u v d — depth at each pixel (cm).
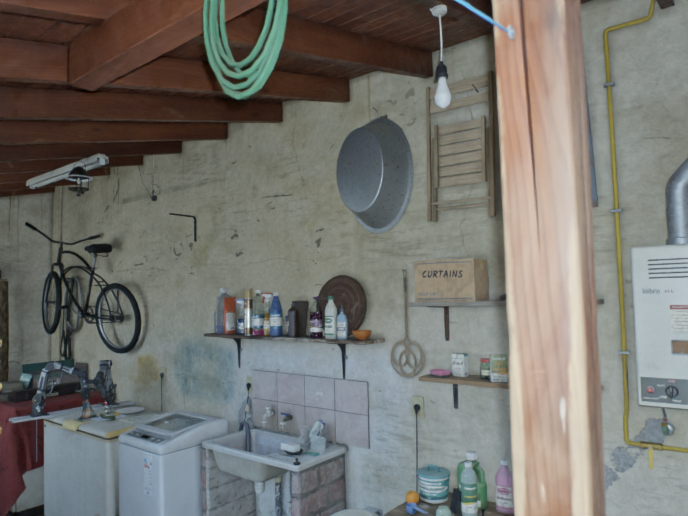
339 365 340.9
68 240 581.8
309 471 308.5
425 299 277.3
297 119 371.8
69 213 582.7
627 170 241.3
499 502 259.0
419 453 302.7
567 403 67.1
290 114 376.2
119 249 513.6
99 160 385.0
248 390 389.4
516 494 70.7
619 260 239.7
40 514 447.3
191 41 220.8
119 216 515.9
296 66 289.7
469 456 269.1
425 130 307.9
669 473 226.5
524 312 71.0
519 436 70.8
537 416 69.4
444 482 273.4
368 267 329.6
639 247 216.6
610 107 244.1
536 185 70.6
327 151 353.6
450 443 291.1
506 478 258.0
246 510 376.5
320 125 358.3
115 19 143.8
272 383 376.1
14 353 565.7
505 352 273.9
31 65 188.9
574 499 66.1
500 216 278.2
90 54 152.0
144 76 225.5
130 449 357.1
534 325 70.1
